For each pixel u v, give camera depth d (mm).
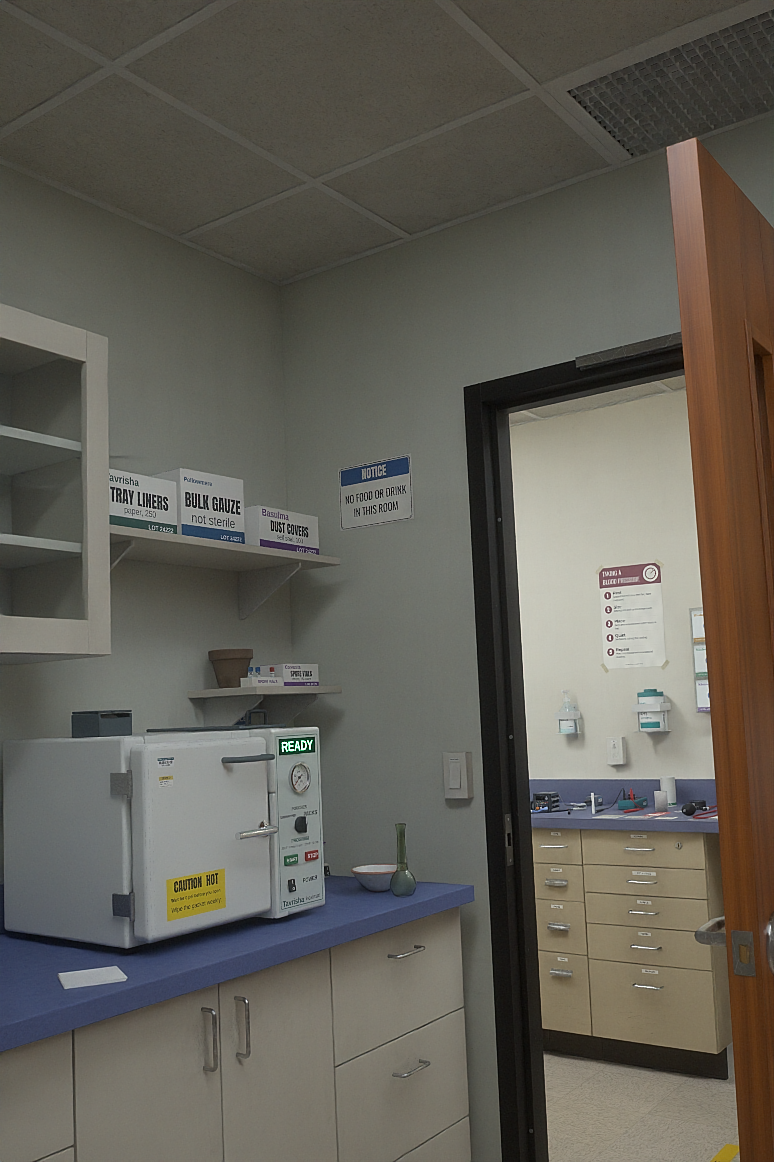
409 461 2838
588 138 2396
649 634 4422
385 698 2837
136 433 2645
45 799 2081
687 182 1455
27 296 2416
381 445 2900
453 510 2749
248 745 2142
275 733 2210
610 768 4486
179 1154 1800
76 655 2068
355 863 2859
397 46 2039
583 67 2124
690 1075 3704
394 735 2812
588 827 3902
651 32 2024
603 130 2366
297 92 2178
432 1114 2402
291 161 2454
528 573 4777
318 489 3021
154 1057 1779
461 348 2767
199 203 2636
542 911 4010
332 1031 2160
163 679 2638
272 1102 1994
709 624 1398
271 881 2173
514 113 2291
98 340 2162
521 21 1977
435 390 2807
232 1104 1911
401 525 2843
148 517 2352
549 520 4732
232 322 2973
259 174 2507
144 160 2418
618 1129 3262
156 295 2746
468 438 2722
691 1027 3648
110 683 2503
